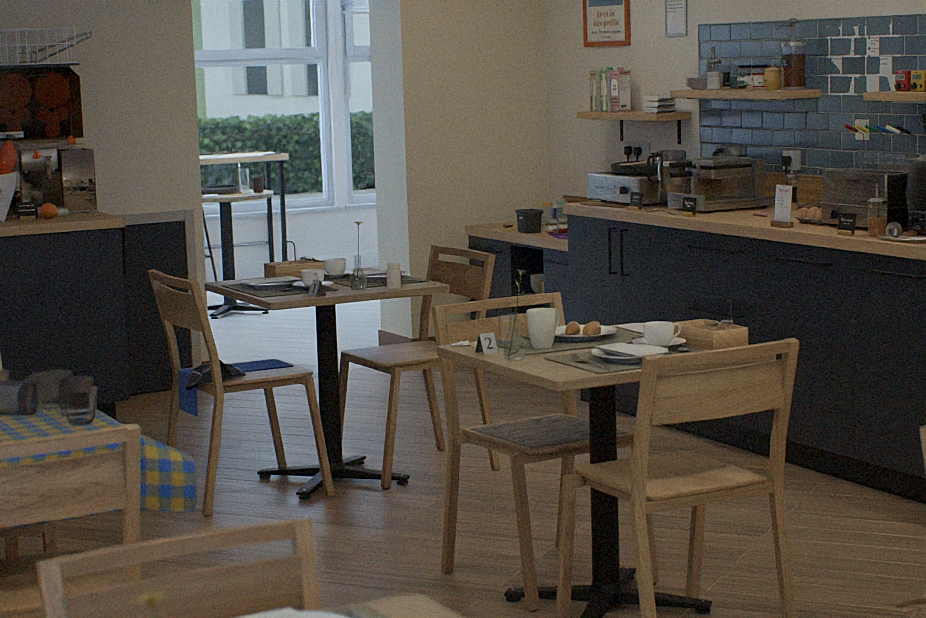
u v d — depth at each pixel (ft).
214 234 42.303
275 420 22.676
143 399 28.117
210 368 21.147
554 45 31.002
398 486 21.997
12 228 24.889
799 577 17.782
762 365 15.231
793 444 22.452
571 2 30.381
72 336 25.512
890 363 20.456
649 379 14.689
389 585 17.950
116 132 27.935
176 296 21.095
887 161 23.720
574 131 30.679
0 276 24.951
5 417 14.384
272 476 22.728
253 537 9.795
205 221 41.115
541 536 19.558
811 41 24.872
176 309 21.135
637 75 28.810
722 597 17.223
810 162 25.131
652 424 14.830
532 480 22.083
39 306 25.248
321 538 19.762
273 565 9.798
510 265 29.171
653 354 15.840
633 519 15.051
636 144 28.793
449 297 30.941
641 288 24.891
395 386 21.792
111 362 25.816
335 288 21.497
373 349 22.905
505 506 20.879
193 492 13.487
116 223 25.561
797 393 22.019
